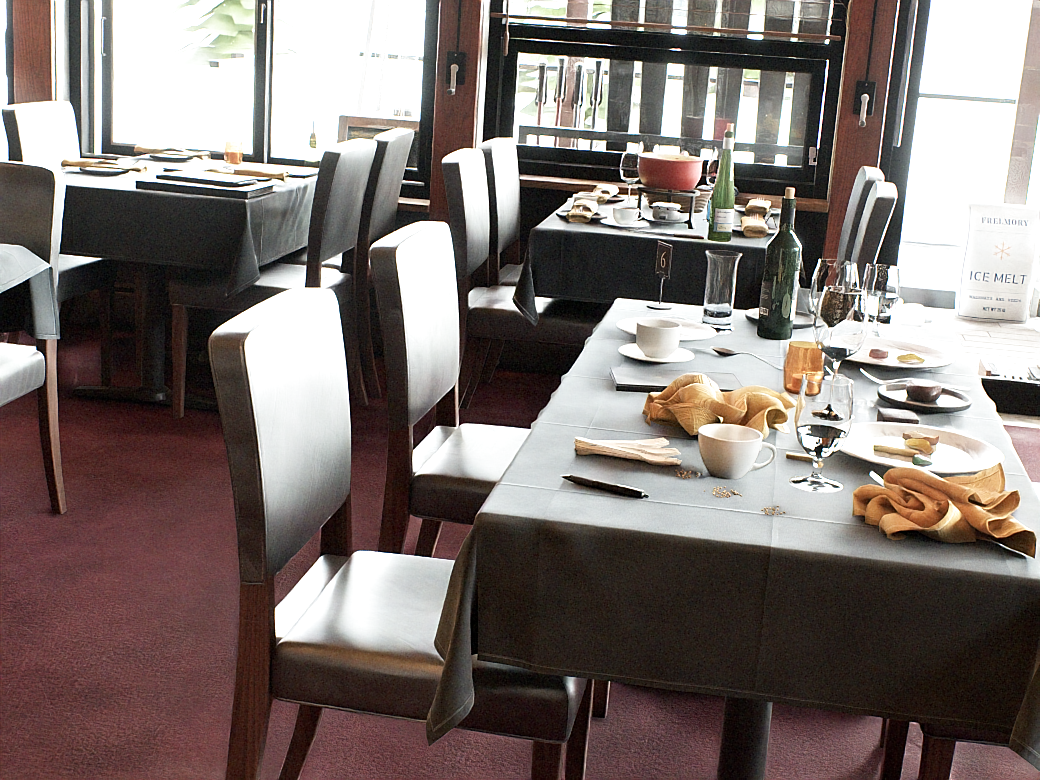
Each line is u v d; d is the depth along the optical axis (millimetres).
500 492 2142
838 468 2367
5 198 3901
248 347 2179
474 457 3237
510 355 6040
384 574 2550
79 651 3318
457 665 2023
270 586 2263
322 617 2364
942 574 1958
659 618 2031
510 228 5491
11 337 5711
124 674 3223
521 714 2213
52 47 6054
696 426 2443
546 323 4821
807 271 5830
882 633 1982
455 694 2018
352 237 5240
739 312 3567
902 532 2087
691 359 2984
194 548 3963
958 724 2000
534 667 2080
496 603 2074
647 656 2045
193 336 6324
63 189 3926
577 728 2661
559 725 2205
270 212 5081
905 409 2762
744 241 4705
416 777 2878
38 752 2880
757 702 2457
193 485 4457
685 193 4856
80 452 4694
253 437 2196
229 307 4994
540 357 6020
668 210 4908
